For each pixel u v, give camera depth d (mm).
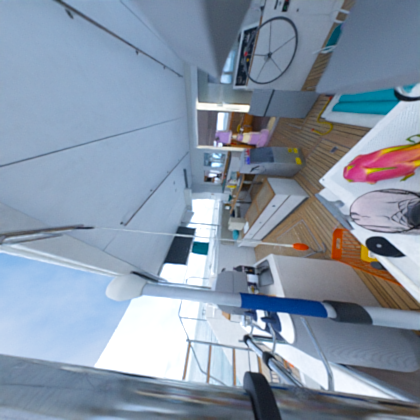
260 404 96
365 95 1027
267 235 2587
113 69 1017
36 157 668
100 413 92
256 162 2055
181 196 3659
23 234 542
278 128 2826
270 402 98
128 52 1135
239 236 3004
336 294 866
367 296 864
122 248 1445
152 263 2332
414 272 227
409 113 230
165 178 2188
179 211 3684
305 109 1811
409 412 103
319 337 385
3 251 633
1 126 547
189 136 3502
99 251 1087
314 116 1722
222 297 220
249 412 97
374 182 232
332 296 856
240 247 3231
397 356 364
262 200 1957
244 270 1374
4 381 103
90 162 945
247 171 2011
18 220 605
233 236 3142
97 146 980
